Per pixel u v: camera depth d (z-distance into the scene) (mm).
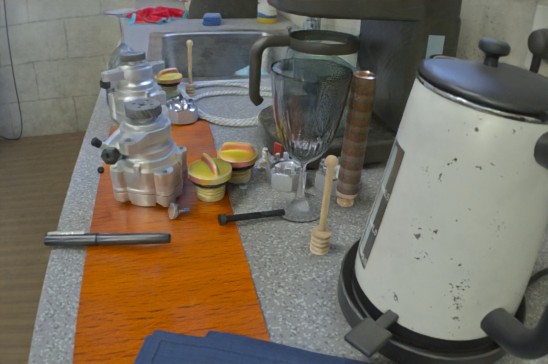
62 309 361
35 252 1689
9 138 2580
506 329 284
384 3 495
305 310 384
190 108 698
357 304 369
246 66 1400
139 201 495
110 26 2400
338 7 487
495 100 242
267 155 589
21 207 1952
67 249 431
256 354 326
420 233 298
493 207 266
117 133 488
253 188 555
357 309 359
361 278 366
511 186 258
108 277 398
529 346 256
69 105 2584
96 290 382
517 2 526
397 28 567
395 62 586
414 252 306
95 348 327
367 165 624
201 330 354
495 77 265
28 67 2384
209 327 357
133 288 389
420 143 287
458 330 312
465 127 257
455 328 311
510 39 554
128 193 496
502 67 291
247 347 332
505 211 266
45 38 2325
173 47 1311
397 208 314
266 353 328
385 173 337
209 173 497
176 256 432
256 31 1361
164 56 1279
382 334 312
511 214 267
